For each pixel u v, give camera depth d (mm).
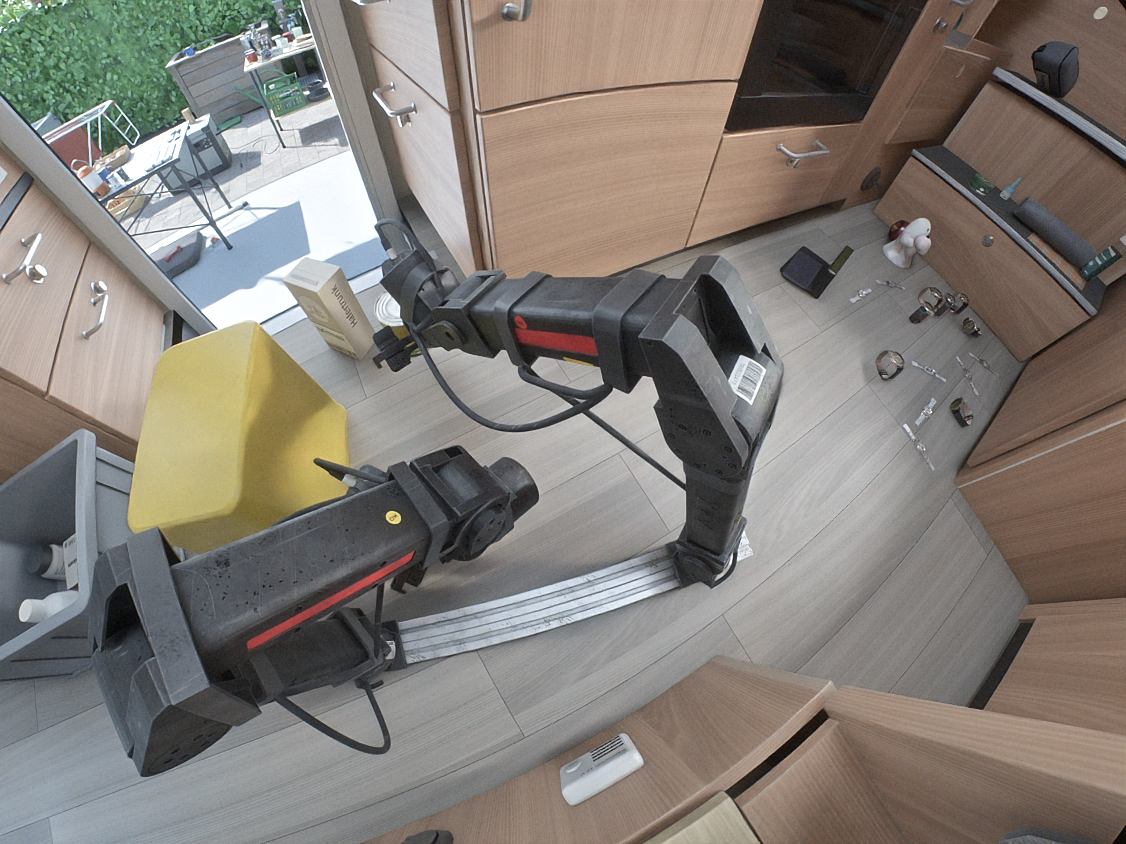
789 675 330
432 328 389
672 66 399
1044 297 662
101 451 449
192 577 151
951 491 619
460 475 306
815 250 912
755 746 255
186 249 2078
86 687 425
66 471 432
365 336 714
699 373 202
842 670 491
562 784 324
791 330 782
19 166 386
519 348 326
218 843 353
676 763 298
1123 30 443
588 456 653
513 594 557
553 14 296
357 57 614
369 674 370
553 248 598
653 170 548
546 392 703
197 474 347
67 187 464
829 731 231
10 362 334
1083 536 400
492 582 564
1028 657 404
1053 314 655
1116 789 64
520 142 415
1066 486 415
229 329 432
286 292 1939
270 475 404
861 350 767
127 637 144
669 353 197
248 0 2759
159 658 114
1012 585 526
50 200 452
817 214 992
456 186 503
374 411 683
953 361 769
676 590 559
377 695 483
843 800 204
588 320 249
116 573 126
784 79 615
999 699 388
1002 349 801
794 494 624
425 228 901
